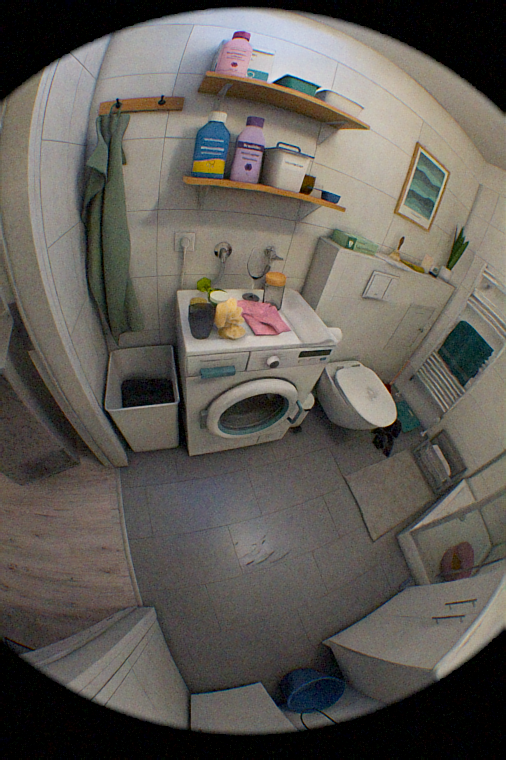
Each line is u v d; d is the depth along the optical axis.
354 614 0.754
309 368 1.012
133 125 0.450
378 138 0.625
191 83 0.369
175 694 0.231
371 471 1.441
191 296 0.971
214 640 0.628
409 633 0.349
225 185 0.597
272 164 0.618
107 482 1.124
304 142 0.646
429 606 0.453
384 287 1.128
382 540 1.100
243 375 0.916
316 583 0.912
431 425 1.654
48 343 0.533
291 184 0.660
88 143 0.434
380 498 1.305
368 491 1.337
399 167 0.749
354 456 1.525
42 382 0.939
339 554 1.040
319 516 1.205
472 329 1.206
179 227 0.829
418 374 1.762
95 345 0.909
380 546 1.071
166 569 0.877
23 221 0.287
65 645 0.154
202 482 1.258
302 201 0.862
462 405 1.400
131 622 0.451
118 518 1.003
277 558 1.010
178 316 0.946
